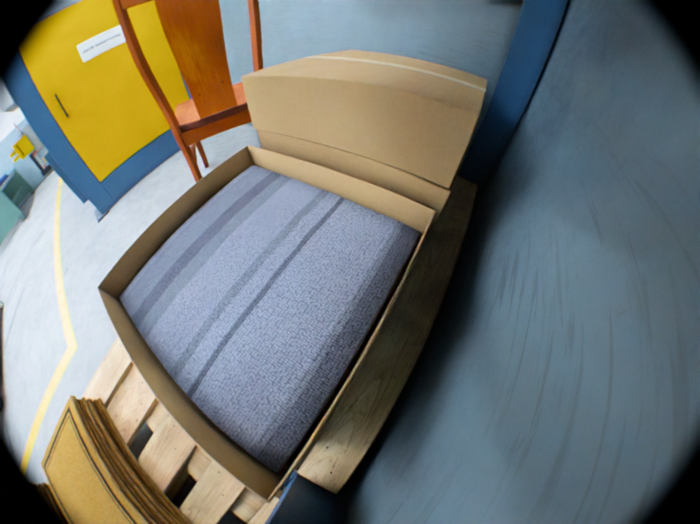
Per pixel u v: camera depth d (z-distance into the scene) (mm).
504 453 121
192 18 292
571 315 142
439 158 333
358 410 420
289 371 288
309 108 374
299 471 333
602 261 123
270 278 369
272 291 356
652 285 63
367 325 333
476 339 328
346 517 255
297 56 845
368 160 412
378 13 544
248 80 367
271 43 818
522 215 360
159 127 1038
